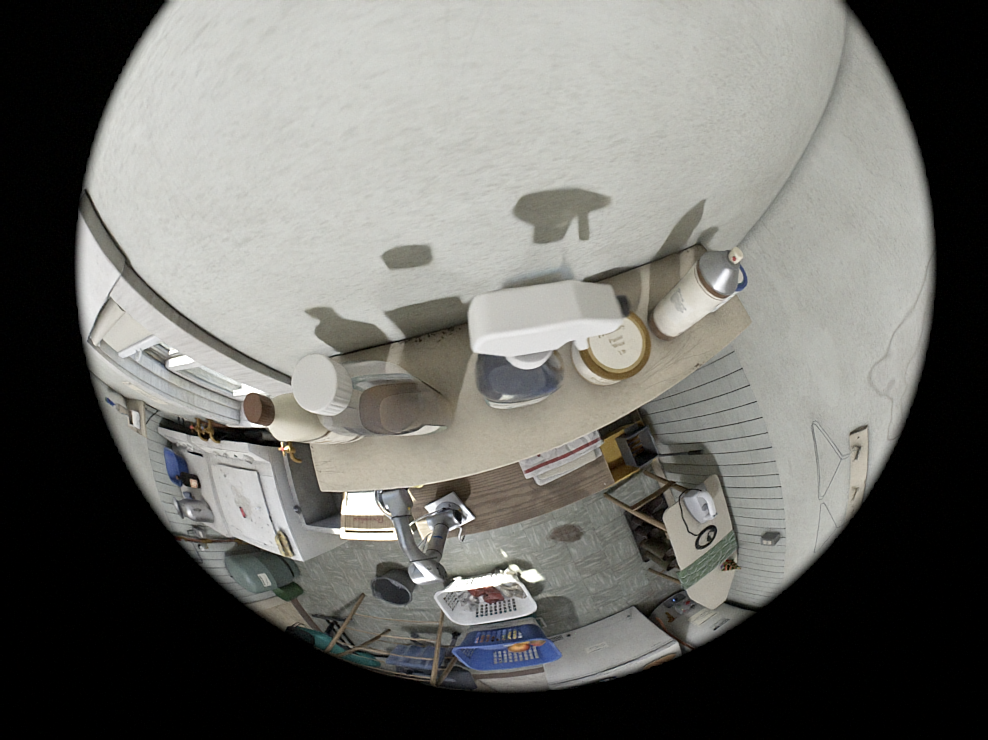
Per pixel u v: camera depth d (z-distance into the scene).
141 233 0.069
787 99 0.200
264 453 0.680
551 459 0.787
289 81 0.092
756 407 0.646
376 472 0.267
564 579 0.913
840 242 0.305
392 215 0.204
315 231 0.183
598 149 0.217
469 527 0.675
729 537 0.463
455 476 0.276
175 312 0.146
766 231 0.583
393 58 0.111
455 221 0.234
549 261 0.345
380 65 0.112
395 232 0.219
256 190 0.131
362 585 0.712
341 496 0.910
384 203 0.191
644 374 0.355
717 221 0.457
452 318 0.386
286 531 0.470
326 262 0.214
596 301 0.138
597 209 0.288
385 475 0.267
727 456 0.764
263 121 0.101
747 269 0.692
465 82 0.139
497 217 0.248
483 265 0.303
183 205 0.095
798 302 0.485
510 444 0.305
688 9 0.107
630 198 0.291
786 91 0.186
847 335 0.277
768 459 0.511
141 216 0.062
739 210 0.463
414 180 0.186
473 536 1.175
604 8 0.111
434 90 0.137
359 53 0.101
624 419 1.678
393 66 0.115
